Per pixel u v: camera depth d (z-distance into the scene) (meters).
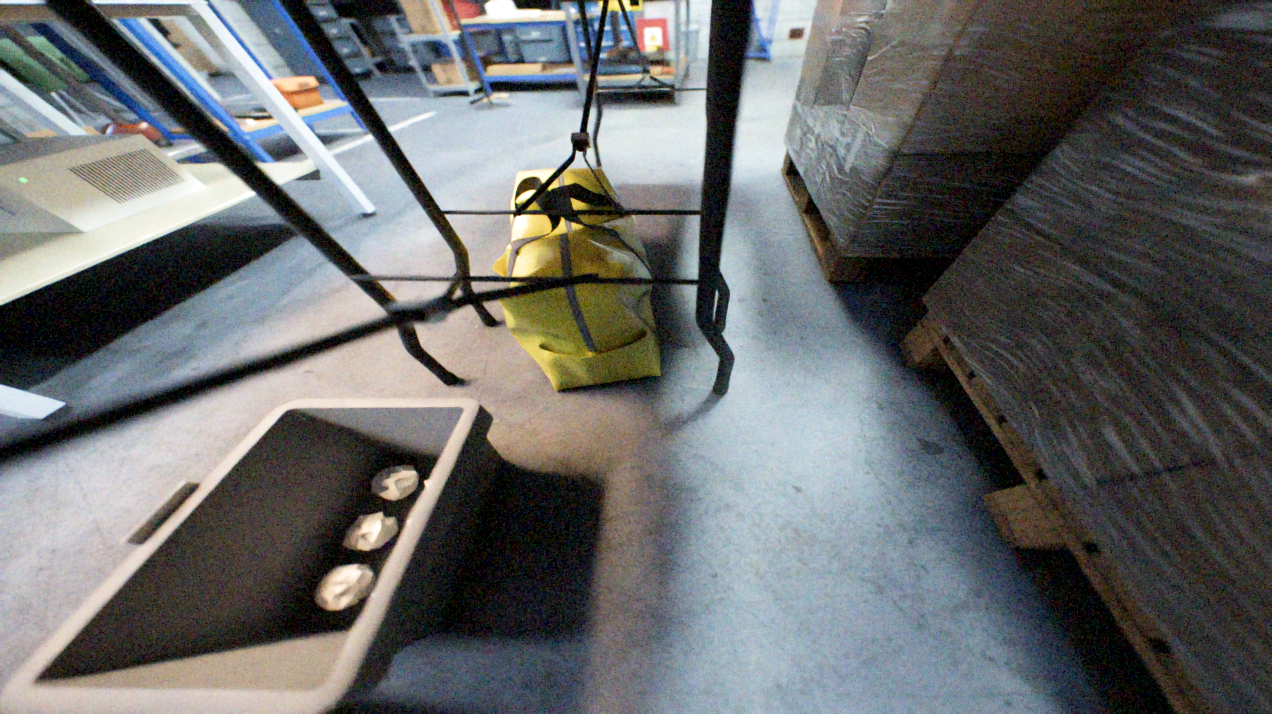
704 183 0.368
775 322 0.944
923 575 0.523
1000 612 0.489
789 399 0.761
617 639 0.480
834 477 0.634
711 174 0.353
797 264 1.148
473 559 0.555
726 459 0.665
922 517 0.581
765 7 4.807
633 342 0.710
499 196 1.644
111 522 0.613
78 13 0.275
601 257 0.618
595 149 1.832
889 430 0.699
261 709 0.295
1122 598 0.402
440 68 3.501
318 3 4.121
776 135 2.256
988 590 0.508
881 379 0.793
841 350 0.862
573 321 0.600
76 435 0.136
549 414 0.750
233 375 0.183
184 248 1.354
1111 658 0.453
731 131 0.318
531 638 0.483
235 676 0.333
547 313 0.586
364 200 1.473
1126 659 0.451
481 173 1.887
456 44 5.070
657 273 1.133
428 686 0.452
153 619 0.382
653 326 0.870
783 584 0.520
